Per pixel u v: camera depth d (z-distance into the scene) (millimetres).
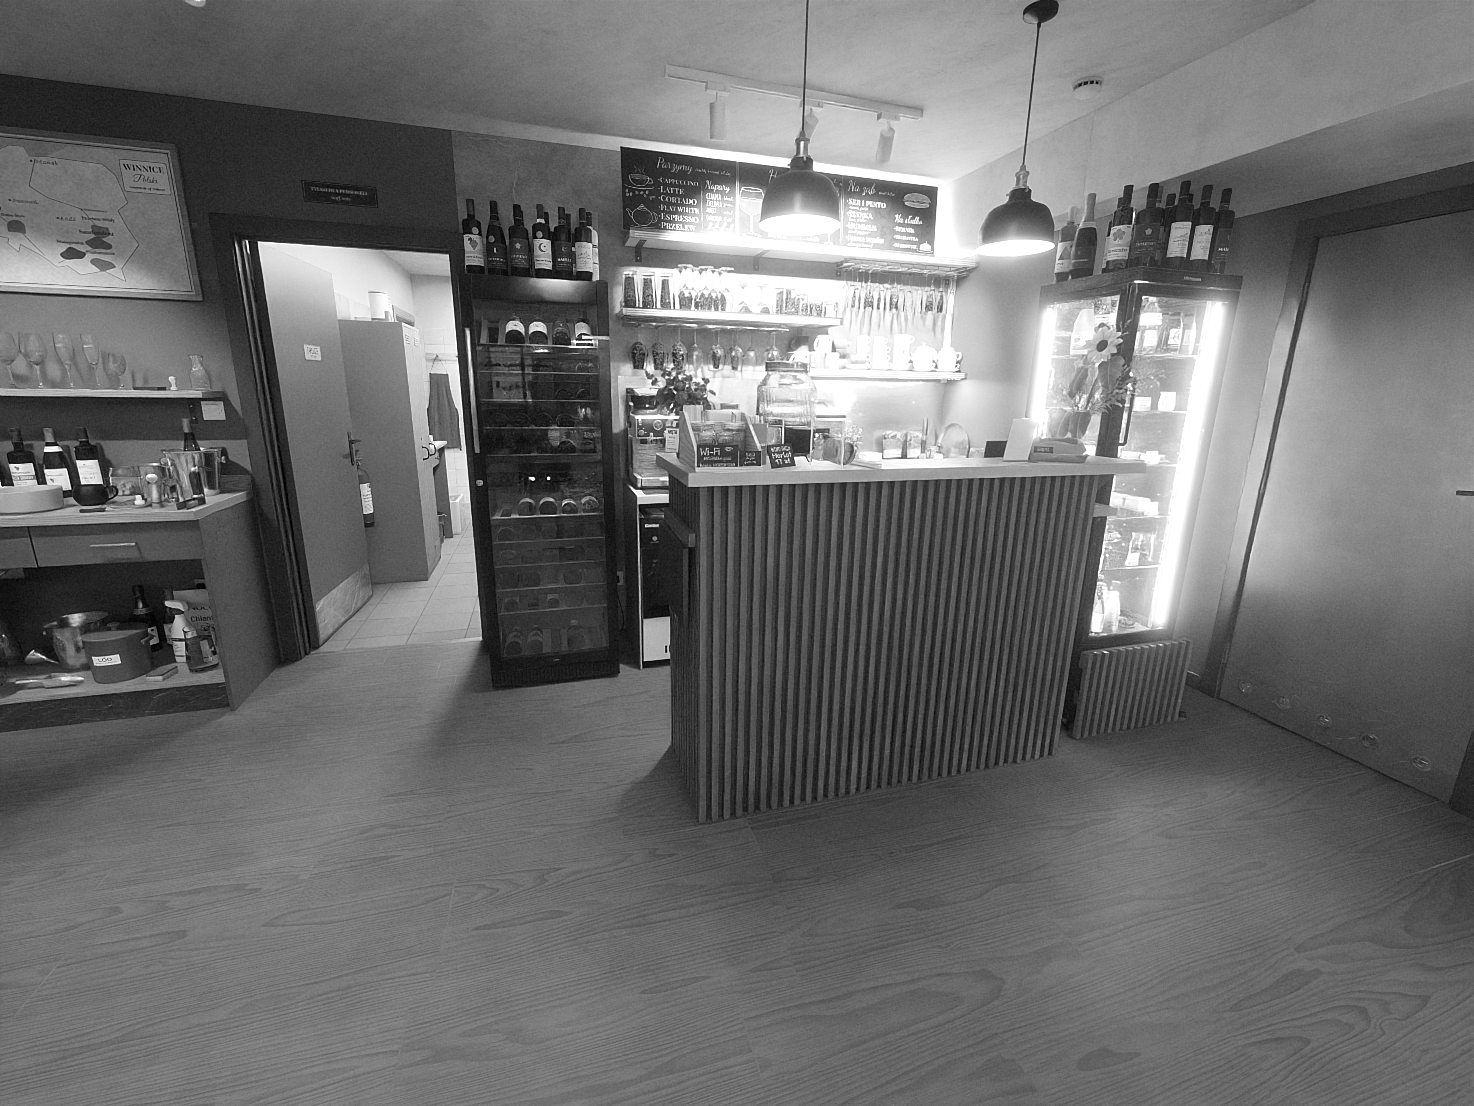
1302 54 1883
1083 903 1775
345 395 3847
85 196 2578
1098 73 2288
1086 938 1661
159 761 2358
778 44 2131
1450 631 2194
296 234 2810
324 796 2176
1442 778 2234
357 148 2813
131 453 2828
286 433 3094
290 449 3123
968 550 2130
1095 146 2590
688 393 2028
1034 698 2383
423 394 4731
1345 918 1739
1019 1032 1414
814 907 1745
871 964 1575
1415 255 2228
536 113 2708
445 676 3078
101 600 2913
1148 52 2141
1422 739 2281
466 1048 1360
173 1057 1332
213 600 2603
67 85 2494
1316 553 2566
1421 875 1901
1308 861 1950
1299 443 2603
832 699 2121
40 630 2871
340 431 3750
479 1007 1450
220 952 1578
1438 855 1986
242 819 2055
